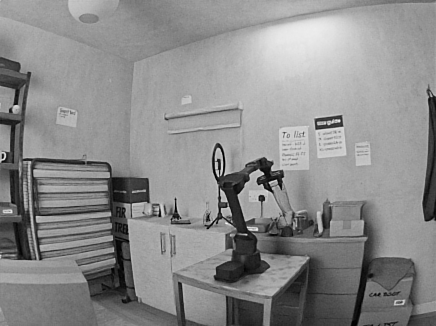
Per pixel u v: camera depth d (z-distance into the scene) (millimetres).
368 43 1584
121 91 2565
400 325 961
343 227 1251
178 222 1843
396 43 1472
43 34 1750
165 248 1766
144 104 2570
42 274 461
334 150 1663
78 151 2077
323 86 1739
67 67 1999
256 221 1782
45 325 382
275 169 1859
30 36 1635
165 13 1831
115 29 1985
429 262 1184
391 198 1425
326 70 1735
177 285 1035
